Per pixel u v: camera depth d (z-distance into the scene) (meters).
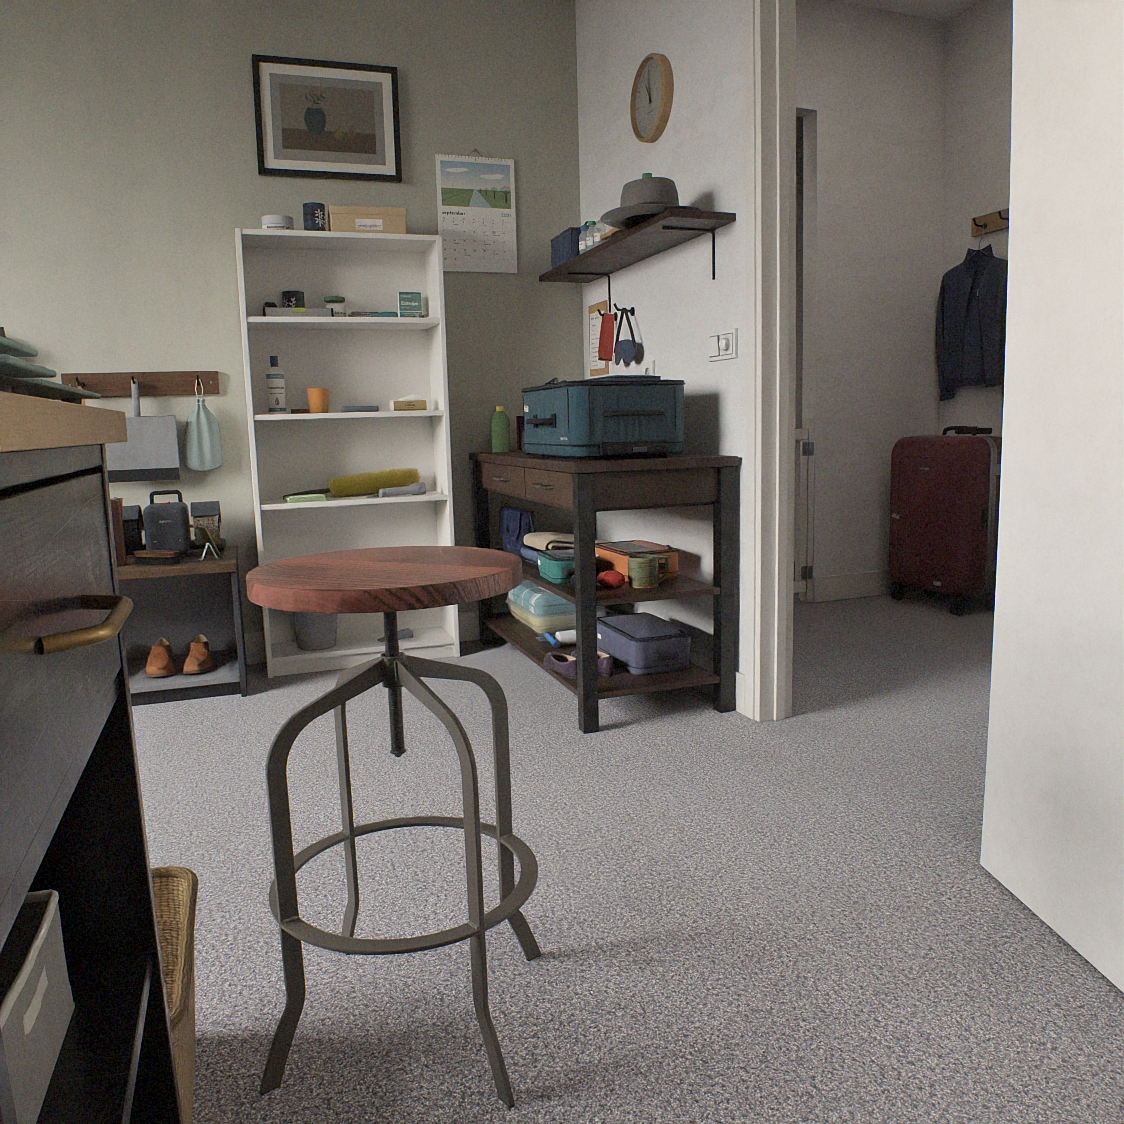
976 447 3.561
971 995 1.269
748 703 2.508
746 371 2.386
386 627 1.170
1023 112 1.400
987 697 2.618
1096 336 1.259
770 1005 1.268
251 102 2.998
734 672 2.568
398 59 3.140
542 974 1.359
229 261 3.043
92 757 0.721
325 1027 1.245
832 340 3.904
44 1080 0.583
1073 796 1.350
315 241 2.988
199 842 1.827
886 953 1.382
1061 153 1.312
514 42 3.270
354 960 1.406
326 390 3.059
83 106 2.829
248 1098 1.109
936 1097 1.077
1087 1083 1.084
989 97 3.709
